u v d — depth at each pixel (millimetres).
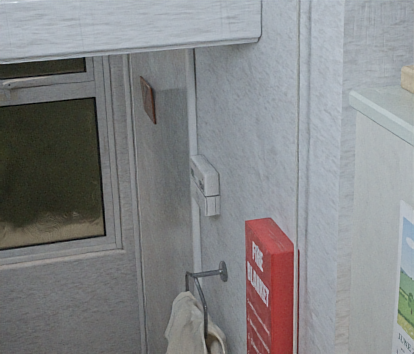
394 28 1045
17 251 2788
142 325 2921
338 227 1121
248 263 1392
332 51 1069
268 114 1346
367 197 1067
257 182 1448
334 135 1095
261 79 1360
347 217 1119
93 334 2927
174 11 1274
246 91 1447
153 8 1264
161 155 2276
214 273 1726
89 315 2900
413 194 947
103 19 1250
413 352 954
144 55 2343
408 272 943
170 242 2300
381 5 1030
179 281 2242
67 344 2915
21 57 1240
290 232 1311
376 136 1021
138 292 2877
